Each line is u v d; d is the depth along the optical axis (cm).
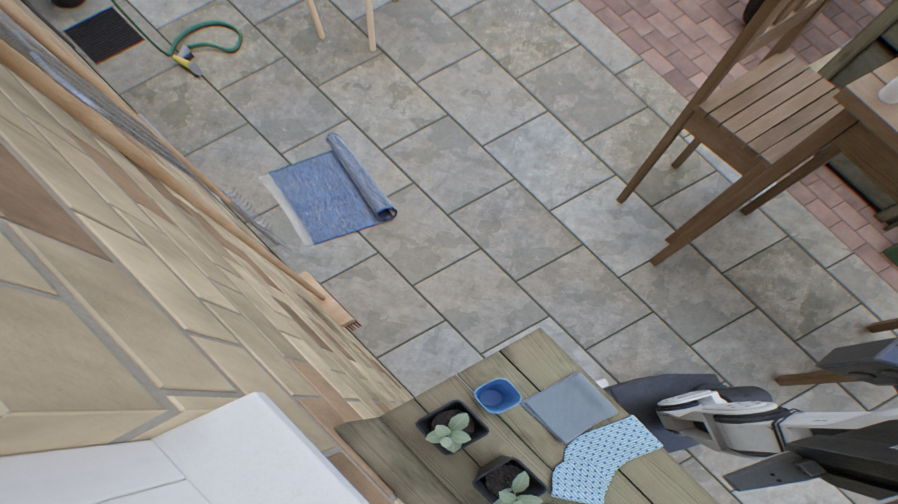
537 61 140.0
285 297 76.3
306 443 22.2
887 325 126.3
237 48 139.7
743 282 133.9
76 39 140.2
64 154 36.1
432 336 132.8
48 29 125.7
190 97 139.3
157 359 20.8
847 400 130.9
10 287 16.4
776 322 132.9
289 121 138.6
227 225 53.9
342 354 77.1
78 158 38.7
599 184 137.0
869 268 134.1
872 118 62.0
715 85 85.9
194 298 33.2
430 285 134.1
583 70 139.5
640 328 132.7
